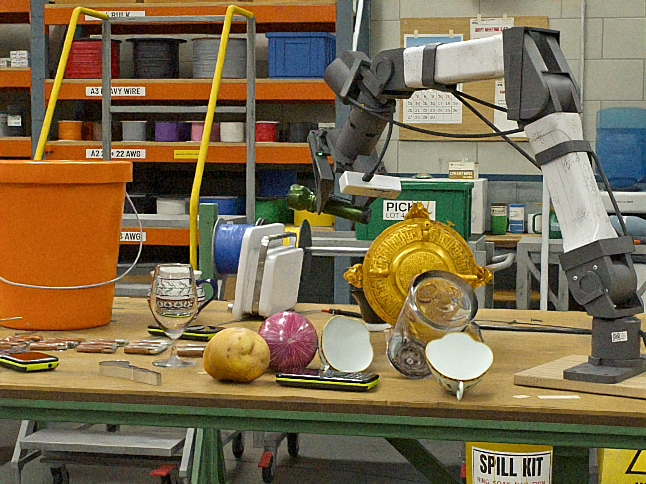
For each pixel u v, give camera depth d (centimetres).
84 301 219.7
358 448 526.3
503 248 620.0
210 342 171.1
